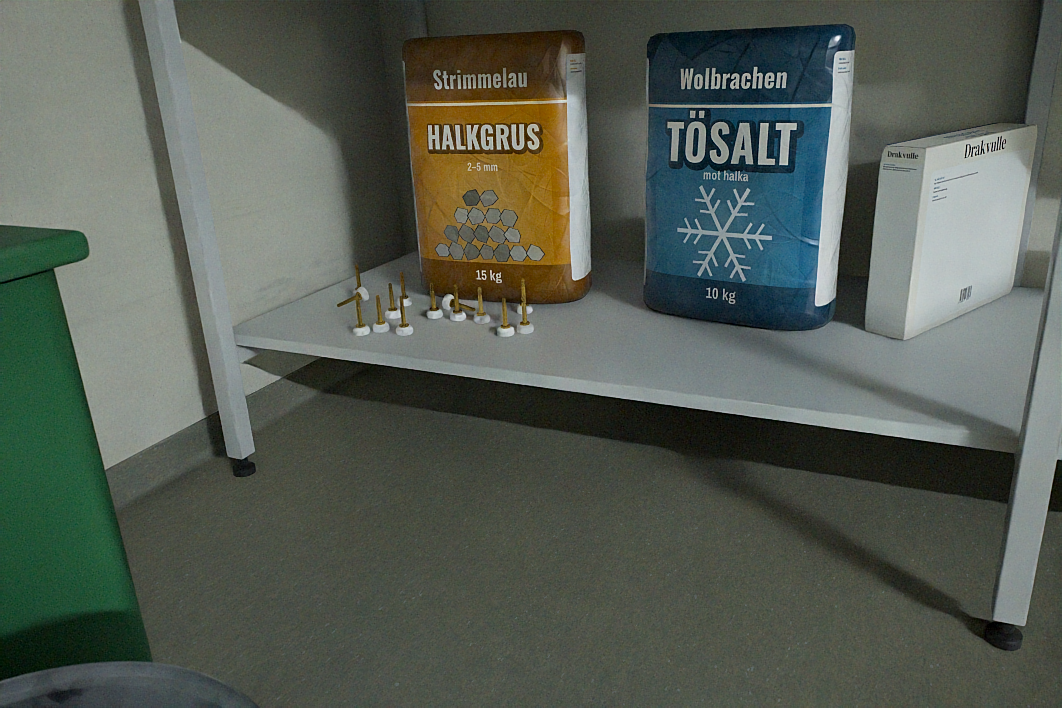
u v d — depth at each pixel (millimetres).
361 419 1455
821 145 1028
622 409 1445
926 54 1258
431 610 954
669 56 1096
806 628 897
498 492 1197
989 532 1050
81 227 1109
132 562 1072
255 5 1337
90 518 653
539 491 1195
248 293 1393
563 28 1478
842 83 1010
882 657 851
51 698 488
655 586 977
